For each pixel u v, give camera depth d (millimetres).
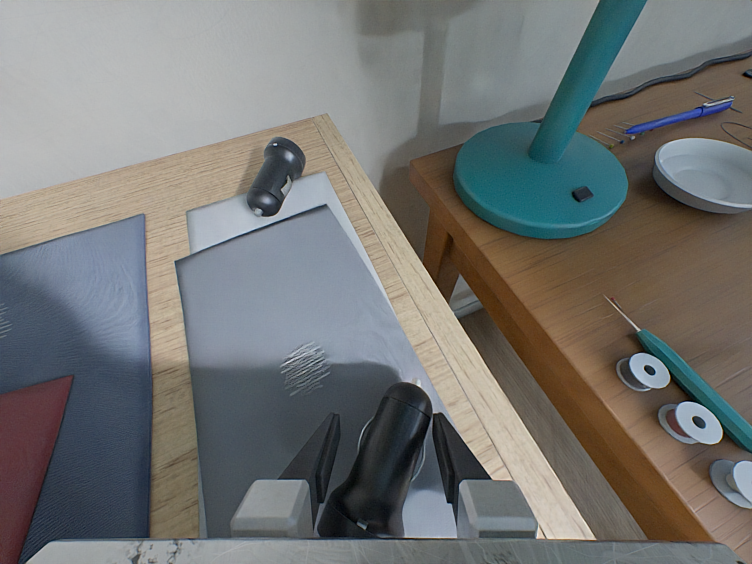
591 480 740
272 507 60
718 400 148
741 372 164
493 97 320
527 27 272
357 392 118
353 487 84
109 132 208
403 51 244
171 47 186
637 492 201
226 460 107
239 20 189
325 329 134
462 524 64
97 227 177
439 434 90
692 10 338
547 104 362
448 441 84
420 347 129
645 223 225
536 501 99
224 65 204
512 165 232
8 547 97
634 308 188
